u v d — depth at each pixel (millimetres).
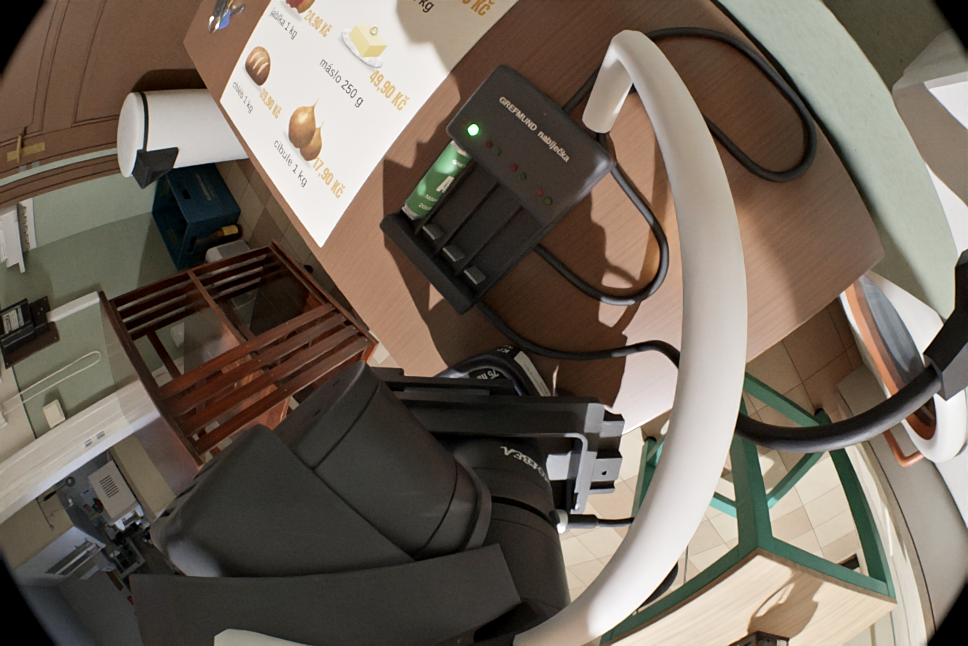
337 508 64
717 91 159
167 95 875
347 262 287
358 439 75
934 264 103
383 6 205
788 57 134
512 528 110
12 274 705
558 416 169
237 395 777
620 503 1252
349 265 287
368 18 212
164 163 960
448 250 222
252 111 277
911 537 317
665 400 226
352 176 258
